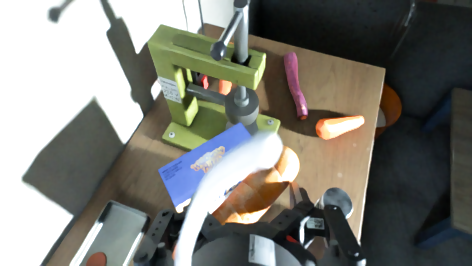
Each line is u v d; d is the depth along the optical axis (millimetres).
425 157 1514
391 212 1377
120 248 551
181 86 566
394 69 1456
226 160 61
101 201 603
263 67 486
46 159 484
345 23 1374
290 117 692
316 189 598
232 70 461
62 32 447
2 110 400
